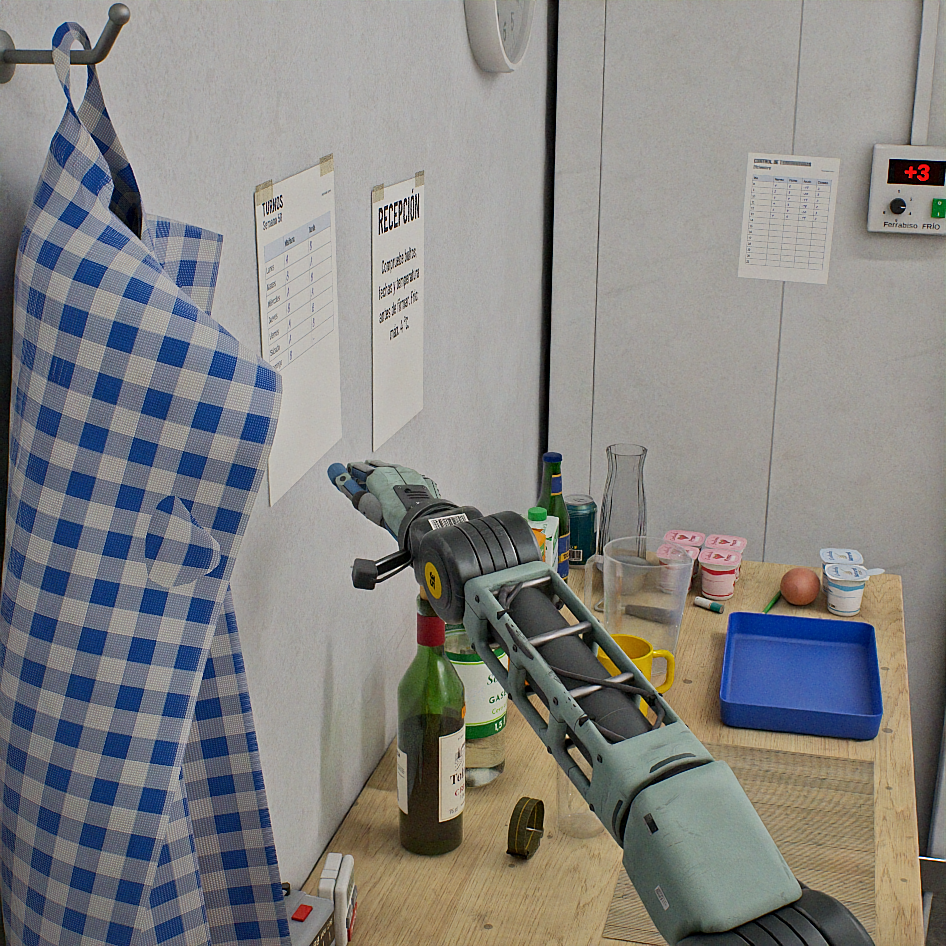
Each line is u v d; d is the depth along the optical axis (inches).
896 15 92.08
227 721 41.03
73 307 33.78
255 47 50.34
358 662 68.24
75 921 36.00
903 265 96.66
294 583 58.84
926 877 105.93
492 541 45.97
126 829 35.50
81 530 34.36
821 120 95.12
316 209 57.42
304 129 55.61
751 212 97.96
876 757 73.33
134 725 35.33
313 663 61.95
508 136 89.36
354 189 61.95
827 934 35.57
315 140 56.87
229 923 42.67
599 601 90.91
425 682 62.50
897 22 92.19
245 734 41.19
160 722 35.62
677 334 101.70
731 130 96.67
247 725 41.15
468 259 82.21
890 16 92.18
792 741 74.87
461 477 84.94
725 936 35.74
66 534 34.35
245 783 41.55
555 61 101.60
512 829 63.57
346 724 67.21
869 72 93.51
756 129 96.27
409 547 49.21
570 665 42.24
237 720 41.06
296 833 61.59
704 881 36.51
